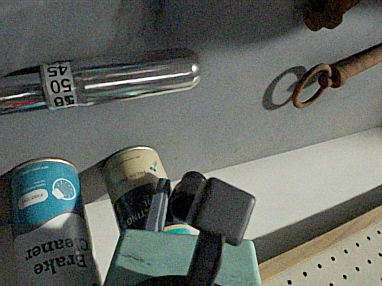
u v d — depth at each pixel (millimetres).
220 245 115
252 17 237
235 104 320
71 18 179
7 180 262
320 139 503
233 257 170
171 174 384
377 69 394
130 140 294
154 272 159
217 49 248
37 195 238
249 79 297
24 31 173
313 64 322
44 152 259
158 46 222
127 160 292
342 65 329
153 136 305
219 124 338
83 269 215
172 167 371
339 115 458
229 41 247
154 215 219
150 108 270
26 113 219
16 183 248
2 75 188
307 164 496
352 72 328
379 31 325
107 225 360
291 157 500
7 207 297
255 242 384
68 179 263
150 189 274
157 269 160
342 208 449
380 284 349
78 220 242
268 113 364
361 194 476
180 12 207
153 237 180
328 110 428
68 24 181
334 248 372
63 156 273
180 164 373
